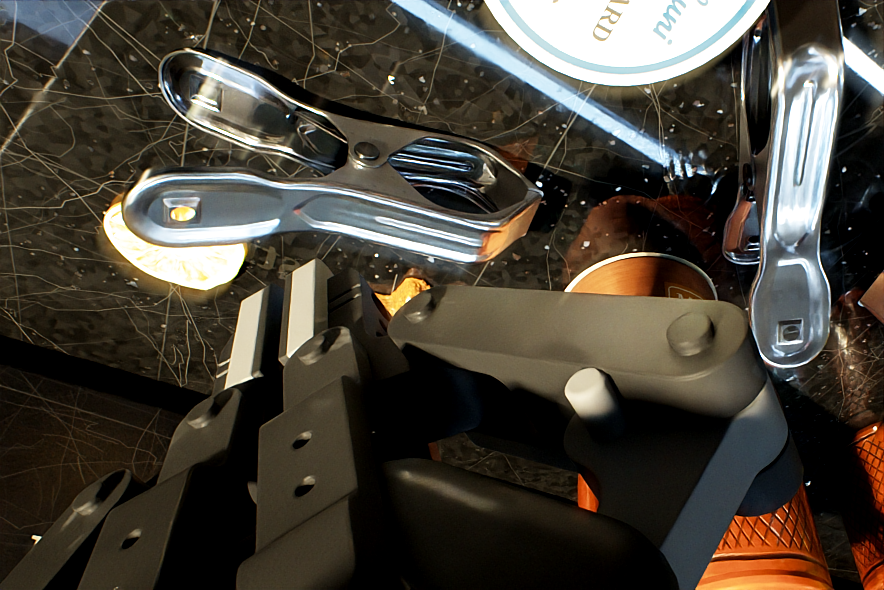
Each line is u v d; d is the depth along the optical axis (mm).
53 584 99
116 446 322
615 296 91
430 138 260
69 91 242
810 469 465
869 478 413
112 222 278
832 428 431
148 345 336
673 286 306
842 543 554
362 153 234
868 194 299
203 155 263
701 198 294
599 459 83
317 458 83
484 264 313
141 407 337
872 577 395
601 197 290
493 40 239
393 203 231
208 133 257
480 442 120
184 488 91
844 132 276
